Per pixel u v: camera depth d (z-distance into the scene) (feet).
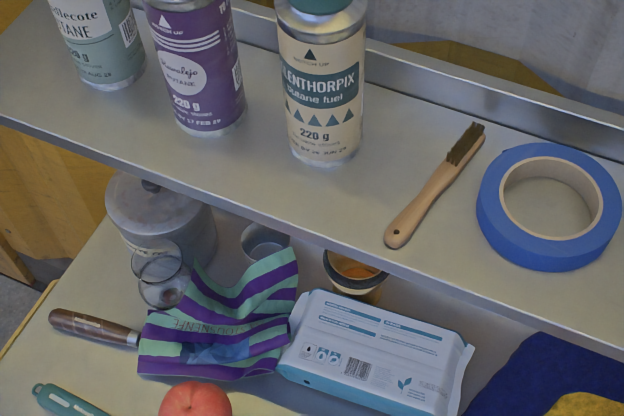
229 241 3.479
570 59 2.256
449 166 2.145
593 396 3.039
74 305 3.318
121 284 3.370
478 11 2.364
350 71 1.895
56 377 3.141
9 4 3.353
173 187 2.219
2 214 5.529
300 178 2.176
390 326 3.050
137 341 3.151
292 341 3.051
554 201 2.117
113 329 3.164
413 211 2.065
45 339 3.234
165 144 2.253
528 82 2.472
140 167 2.211
